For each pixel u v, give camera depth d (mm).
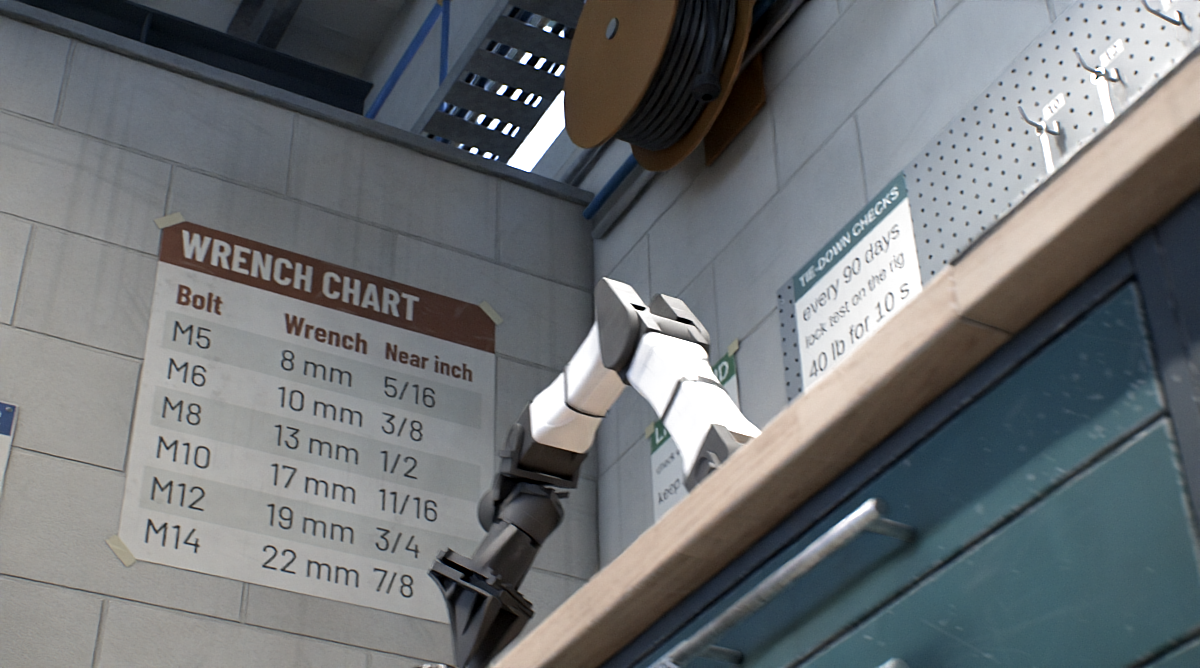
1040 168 2101
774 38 2881
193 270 2857
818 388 1152
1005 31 2290
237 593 2594
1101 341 976
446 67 4411
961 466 1060
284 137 3102
